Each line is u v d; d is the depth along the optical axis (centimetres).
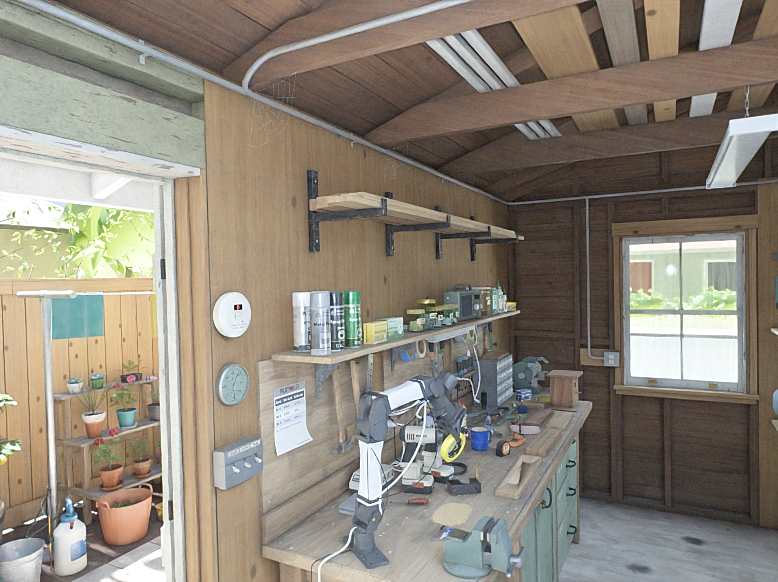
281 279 180.6
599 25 199.2
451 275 321.5
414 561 156.5
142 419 445.0
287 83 186.6
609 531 357.1
